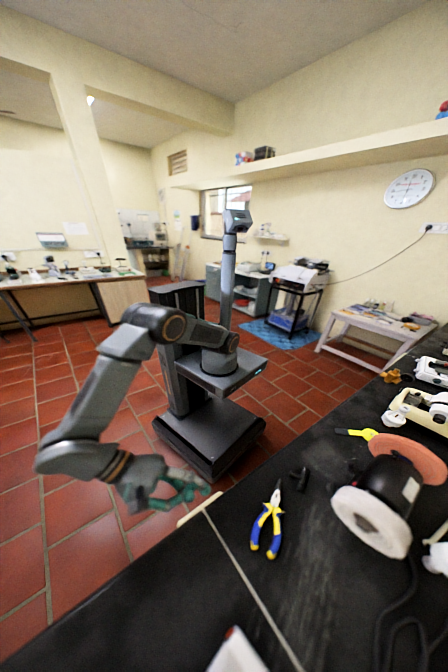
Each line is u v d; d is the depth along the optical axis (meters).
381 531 0.358
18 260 2.264
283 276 2.317
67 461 0.331
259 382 1.897
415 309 1.961
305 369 2.101
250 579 0.390
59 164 2.040
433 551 0.388
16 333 2.497
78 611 0.351
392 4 1.335
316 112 1.952
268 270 2.932
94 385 0.344
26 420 1.445
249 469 1.216
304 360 2.243
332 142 1.948
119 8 1.442
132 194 4.476
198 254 4.367
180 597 0.368
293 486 0.534
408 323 1.809
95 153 2.103
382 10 1.374
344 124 1.836
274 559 0.415
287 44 1.663
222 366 0.816
